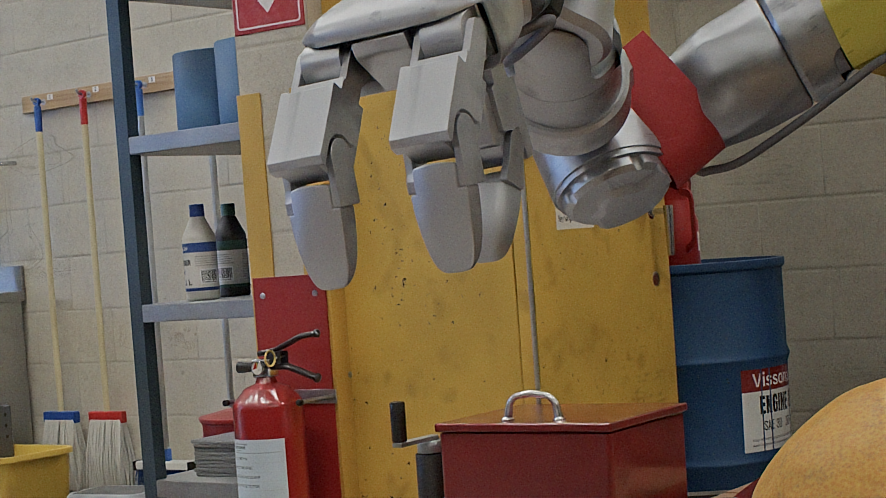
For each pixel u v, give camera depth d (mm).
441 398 3631
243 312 4006
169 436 6487
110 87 6505
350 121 702
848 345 4801
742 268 4135
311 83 719
